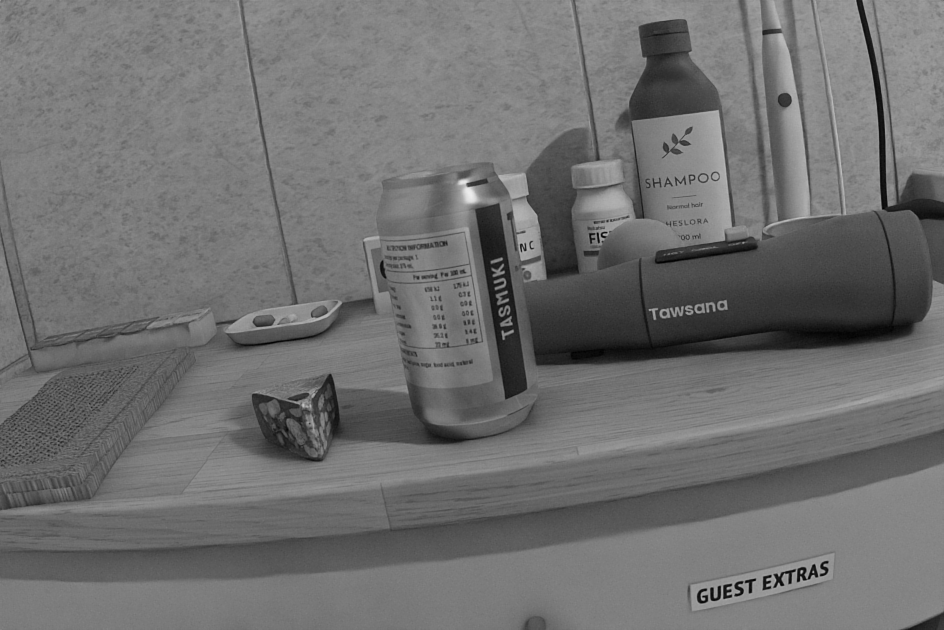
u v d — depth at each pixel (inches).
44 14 27.05
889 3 25.89
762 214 28.00
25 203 28.82
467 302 14.16
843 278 15.61
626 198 24.92
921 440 13.88
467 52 27.10
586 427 14.68
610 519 14.40
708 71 26.91
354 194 28.36
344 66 27.33
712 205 23.98
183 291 29.41
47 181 28.59
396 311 14.95
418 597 14.93
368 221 28.57
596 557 14.60
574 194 28.12
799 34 26.43
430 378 14.69
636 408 15.13
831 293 15.79
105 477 15.77
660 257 17.48
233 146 28.10
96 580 15.23
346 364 21.55
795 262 16.16
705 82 23.36
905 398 13.20
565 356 19.08
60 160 28.38
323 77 27.44
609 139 27.61
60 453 16.10
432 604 14.95
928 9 25.80
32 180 28.59
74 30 27.20
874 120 27.00
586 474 13.69
